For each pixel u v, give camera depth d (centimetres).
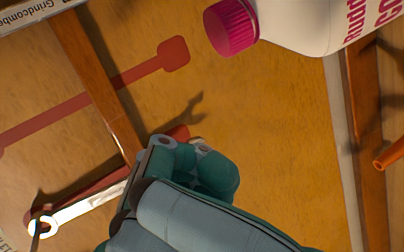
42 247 36.9
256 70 40.1
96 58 30.1
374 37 45.4
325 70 46.4
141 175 14.5
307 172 50.0
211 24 26.5
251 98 41.2
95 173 36.4
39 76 30.9
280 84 42.3
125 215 14.9
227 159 17.5
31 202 34.7
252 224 12.4
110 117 32.5
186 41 35.4
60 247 37.8
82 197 34.9
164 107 37.0
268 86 41.6
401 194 56.7
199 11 34.8
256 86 40.9
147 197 13.3
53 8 26.6
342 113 50.8
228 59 38.1
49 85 31.5
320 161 50.3
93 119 34.3
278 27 27.1
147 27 33.2
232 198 19.9
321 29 27.3
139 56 33.9
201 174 17.6
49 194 35.1
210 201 13.2
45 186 34.7
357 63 45.8
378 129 52.5
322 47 28.6
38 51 30.1
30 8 26.2
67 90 32.3
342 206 56.4
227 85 39.2
